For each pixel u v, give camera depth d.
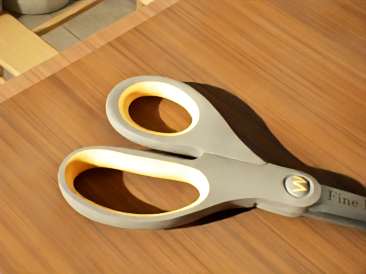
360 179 0.236
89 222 0.206
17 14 1.344
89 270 0.194
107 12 1.394
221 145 0.222
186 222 0.204
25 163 0.220
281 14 0.307
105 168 0.223
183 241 0.206
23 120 0.235
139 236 0.205
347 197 0.215
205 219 0.213
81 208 0.198
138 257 0.199
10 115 0.236
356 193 0.231
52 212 0.207
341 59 0.287
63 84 0.252
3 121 0.233
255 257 0.205
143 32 0.283
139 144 0.234
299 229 0.215
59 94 0.247
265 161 0.236
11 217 0.204
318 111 0.260
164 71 0.266
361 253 0.212
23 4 1.307
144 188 0.219
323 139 0.249
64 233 0.202
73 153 0.210
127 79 0.243
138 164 0.211
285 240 0.211
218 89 0.262
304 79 0.274
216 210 0.209
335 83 0.274
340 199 0.214
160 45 0.278
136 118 0.243
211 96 0.258
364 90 0.273
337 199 0.214
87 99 0.247
